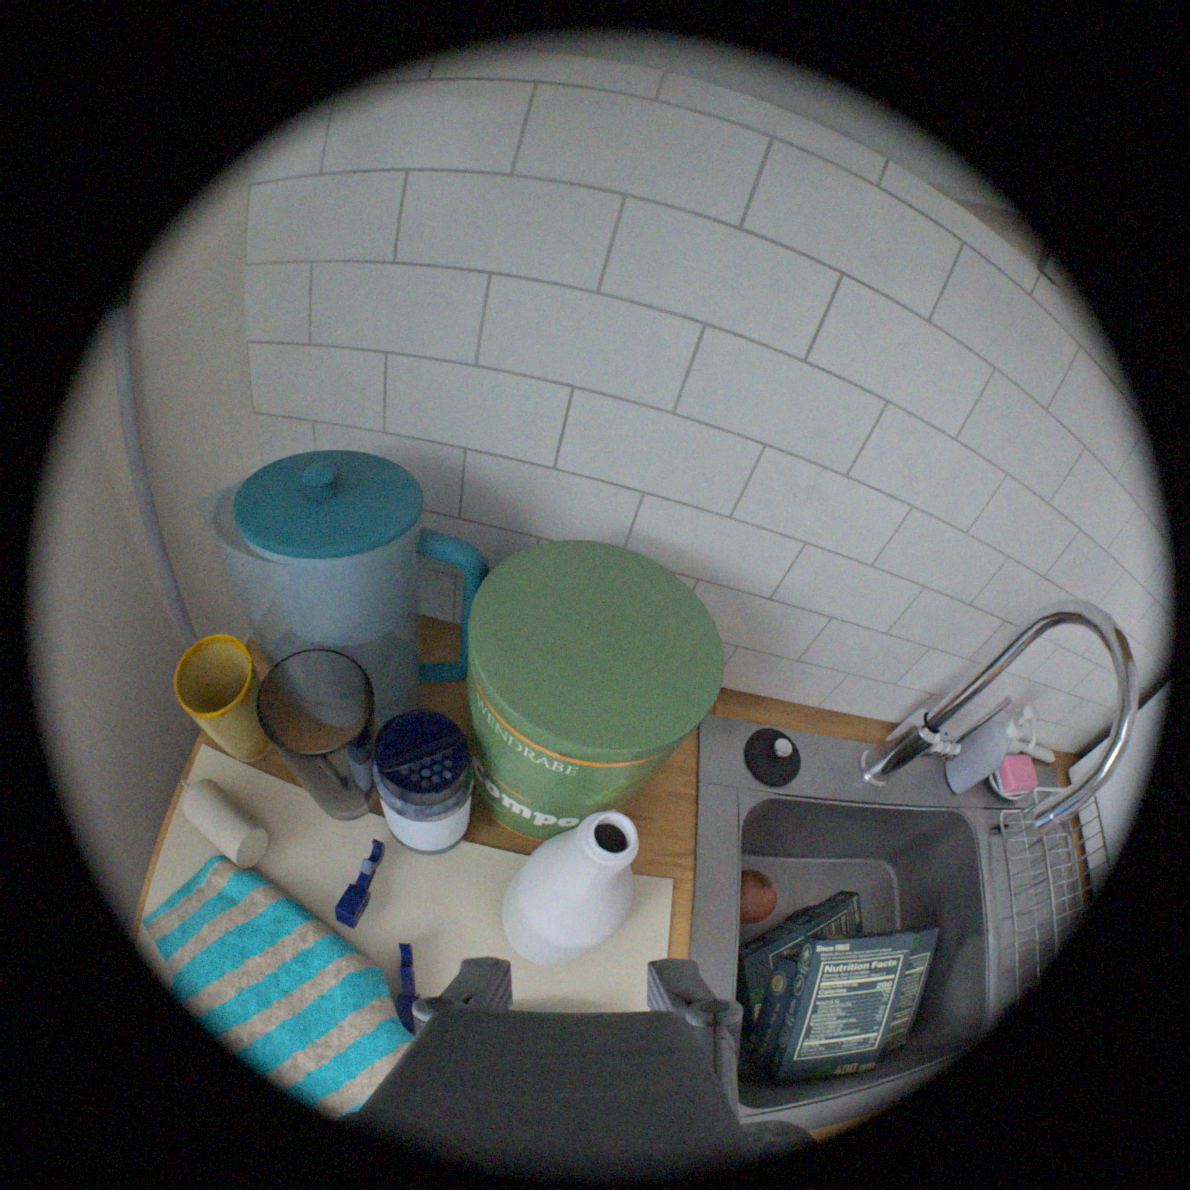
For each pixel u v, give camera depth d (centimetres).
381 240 27.2
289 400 37.1
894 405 32.3
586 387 35.4
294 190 23.0
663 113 19.8
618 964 36.4
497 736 32.2
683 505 42.1
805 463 37.5
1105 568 37.4
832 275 26.4
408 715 31.9
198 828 30.3
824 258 25.6
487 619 32.4
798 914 56.3
